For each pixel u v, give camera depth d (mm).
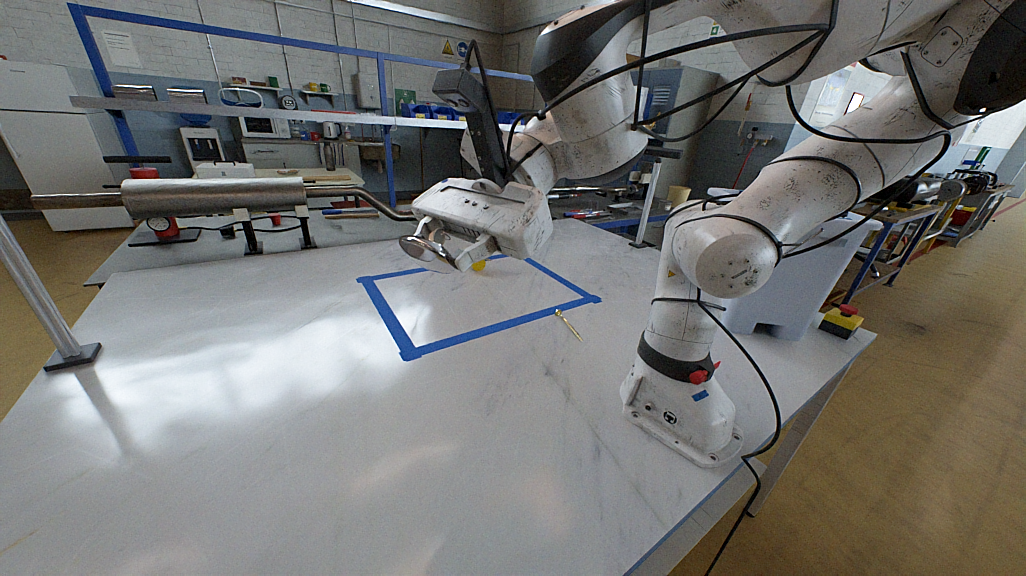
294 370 703
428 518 468
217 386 651
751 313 923
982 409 2072
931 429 1894
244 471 508
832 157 440
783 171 468
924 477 1616
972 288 3879
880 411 1991
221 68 3952
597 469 552
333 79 4523
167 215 1187
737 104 2895
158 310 857
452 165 5830
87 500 459
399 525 458
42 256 2955
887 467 1650
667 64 2946
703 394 590
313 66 4365
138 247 1344
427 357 769
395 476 518
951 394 2177
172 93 1412
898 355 2535
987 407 2092
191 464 512
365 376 702
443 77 351
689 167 3278
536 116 454
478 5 5060
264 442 553
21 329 2092
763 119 2762
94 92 3416
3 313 2219
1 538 416
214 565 406
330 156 3350
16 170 3691
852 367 2358
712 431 572
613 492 520
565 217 2227
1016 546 1366
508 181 443
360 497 487
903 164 423
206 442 546
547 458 563
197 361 706
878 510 1454
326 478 508
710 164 3162
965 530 1407
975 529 1414
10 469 489
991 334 2933
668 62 2938
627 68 303
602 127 387
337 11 4274
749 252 433
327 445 556
